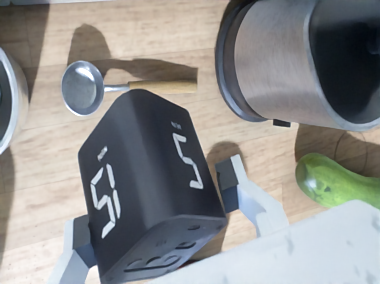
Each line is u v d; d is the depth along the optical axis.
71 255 0.160
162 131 0.164
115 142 0.162
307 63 0.211
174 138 0.170
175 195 0.147
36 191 0.306
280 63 0.240
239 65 0.304
